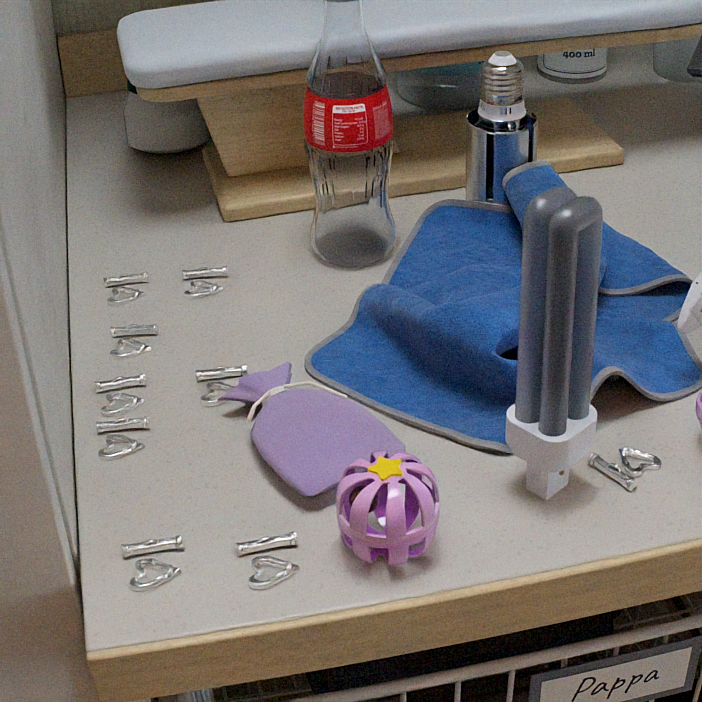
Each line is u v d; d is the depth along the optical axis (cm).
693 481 56.2
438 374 63.5
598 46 79.4
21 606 52.1
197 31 76.4
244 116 80.3
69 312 71.3
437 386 63.1
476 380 61.8
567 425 53.4
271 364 65.8
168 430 61.2
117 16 98.3
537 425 53.5
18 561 50.8
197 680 50.3
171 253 76.4
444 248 75.1
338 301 70.9
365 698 58.7
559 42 78.5
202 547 53.9
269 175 82.4
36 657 53.9
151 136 85.6
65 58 97.3
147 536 54.6
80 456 59.6
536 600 52.0
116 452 59.4
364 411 59.3
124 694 49.9
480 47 77.6
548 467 53.7
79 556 54.7
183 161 87.7
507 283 69.2
